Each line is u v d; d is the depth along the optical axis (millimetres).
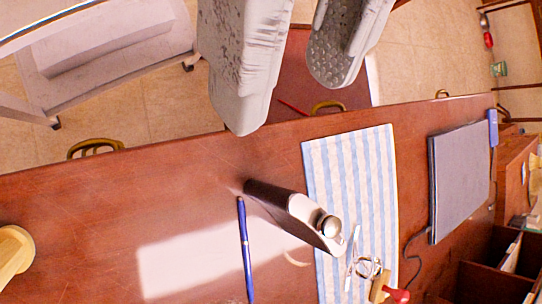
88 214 251
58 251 237
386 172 424
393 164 431
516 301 439
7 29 215
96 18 606
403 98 1590
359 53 113
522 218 725
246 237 319
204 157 301
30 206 224
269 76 85
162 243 284
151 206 279
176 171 289
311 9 1269
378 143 412
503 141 1029
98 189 255
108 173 259
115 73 727
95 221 254
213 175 307
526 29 1983
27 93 629
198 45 93
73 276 243
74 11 255
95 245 254
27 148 793
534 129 2151
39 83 633
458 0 2020
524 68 2123
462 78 1988
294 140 349
